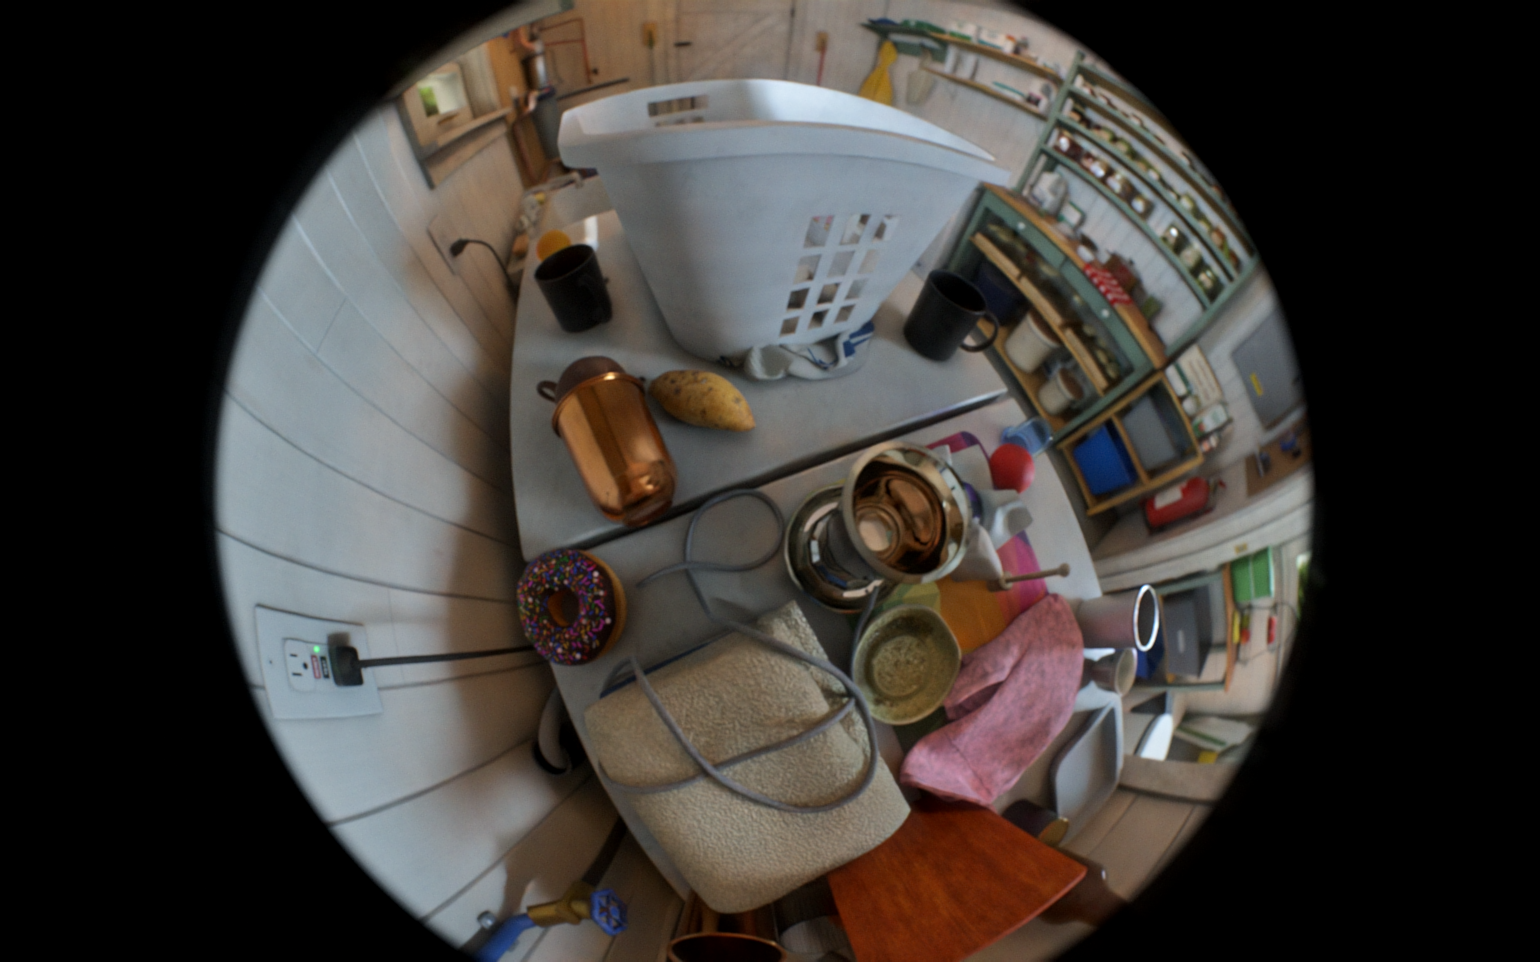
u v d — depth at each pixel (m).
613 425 0.245
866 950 0.058
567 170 1.484
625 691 0.198
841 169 0.145
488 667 0.264
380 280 0.157
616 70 0.831
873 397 0.365
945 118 1.112
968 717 0.233
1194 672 0.441
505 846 0.121
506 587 0.367
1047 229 0.855
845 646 0.280
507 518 0.429
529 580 0.240
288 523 0.061
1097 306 0.835
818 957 0.103
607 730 0.162
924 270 1.722
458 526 0.305
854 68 1.140
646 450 0.251
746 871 0.121
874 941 0.065
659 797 0.142
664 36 0.655
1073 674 0.233
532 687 0.325
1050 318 1.141
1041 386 1.490
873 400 0.364
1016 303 1.408
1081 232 0.874
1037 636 0.257
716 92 0.300
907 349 0.396
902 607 0.263
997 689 0.236
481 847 0.097
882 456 0.187
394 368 0.209
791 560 0.287
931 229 0.224
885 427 0.354
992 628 0.286
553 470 0.318
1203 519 0.532
